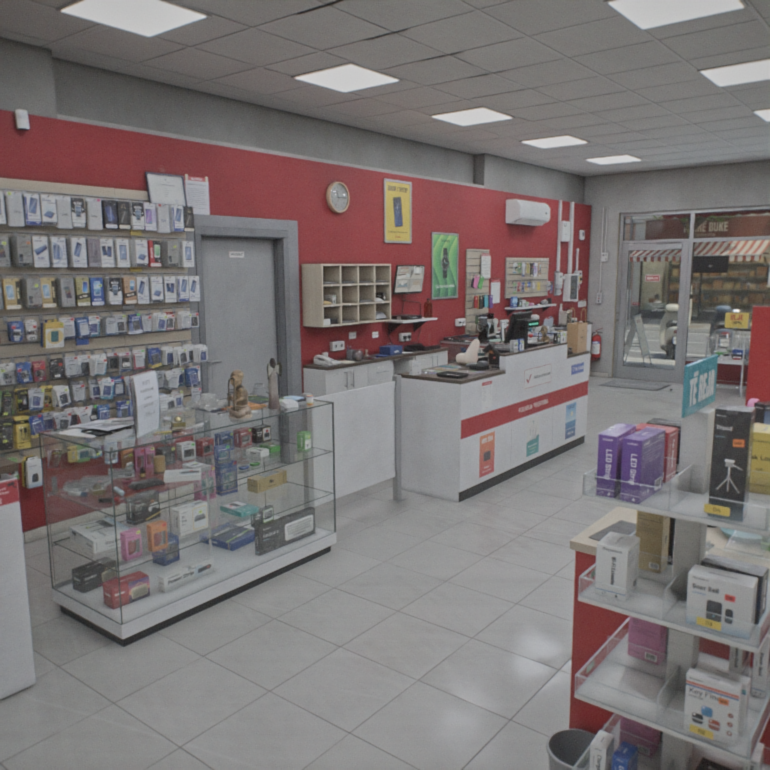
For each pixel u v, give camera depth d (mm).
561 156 9318
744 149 8891
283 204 6213
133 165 5064
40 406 4539
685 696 1646
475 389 5475
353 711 2906
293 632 3538
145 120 5433
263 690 3055
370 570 4254
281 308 6355
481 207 8771
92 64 5027
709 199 10286
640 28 4305
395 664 3246
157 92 5490
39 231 4574
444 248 8214
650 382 11081
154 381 3617
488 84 5626
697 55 4908
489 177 9116
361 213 7030
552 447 6684
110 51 4730
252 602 3858
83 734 2779
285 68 5141
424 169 8277
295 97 6010
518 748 2678
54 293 4604
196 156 5468
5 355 4483
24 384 4590
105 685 3102
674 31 4403
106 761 2626
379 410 5240
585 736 2352
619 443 1676
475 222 8697
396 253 7531
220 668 3225
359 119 6908
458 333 8638
